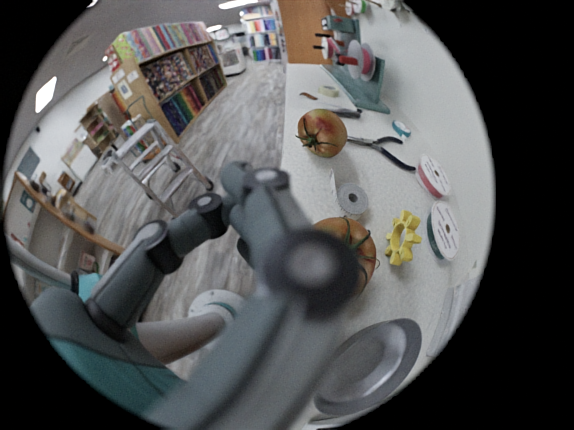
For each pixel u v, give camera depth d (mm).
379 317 80
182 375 525
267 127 1838
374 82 219
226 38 7054
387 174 164
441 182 106
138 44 901
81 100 2190
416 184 140
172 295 953
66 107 1705
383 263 110
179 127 2097
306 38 1023
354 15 211
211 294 880
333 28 207
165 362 213
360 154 193
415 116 195
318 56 1181
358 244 86
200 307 842
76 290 153
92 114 1710
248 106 2312
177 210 1401
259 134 1782
